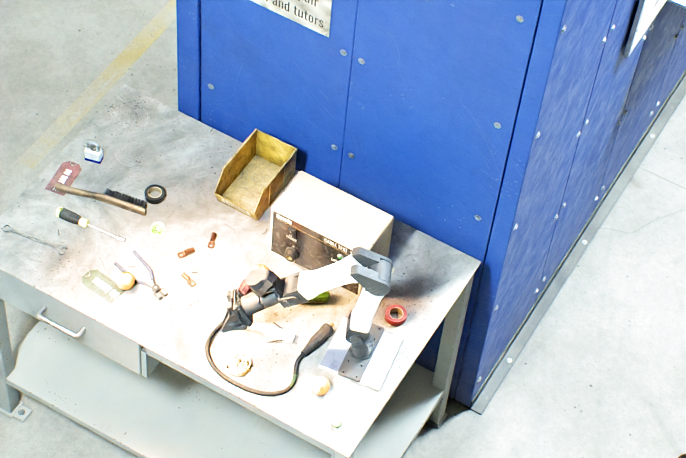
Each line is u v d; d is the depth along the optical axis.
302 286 4.659
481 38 4.599
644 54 5.815
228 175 5.226
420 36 4.719
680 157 6.656
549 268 6.080
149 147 5.357
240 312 4.732
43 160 6.427
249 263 5.109
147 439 5.476
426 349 5.774
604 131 5.800
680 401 5.969
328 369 4.884
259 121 5.377
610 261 6.322
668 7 5.814
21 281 5.036
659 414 5.930
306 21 4.920
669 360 6.071
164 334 4.934
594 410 5.921
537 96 4.643
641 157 6.636
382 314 5.029
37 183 5.239
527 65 4.584
